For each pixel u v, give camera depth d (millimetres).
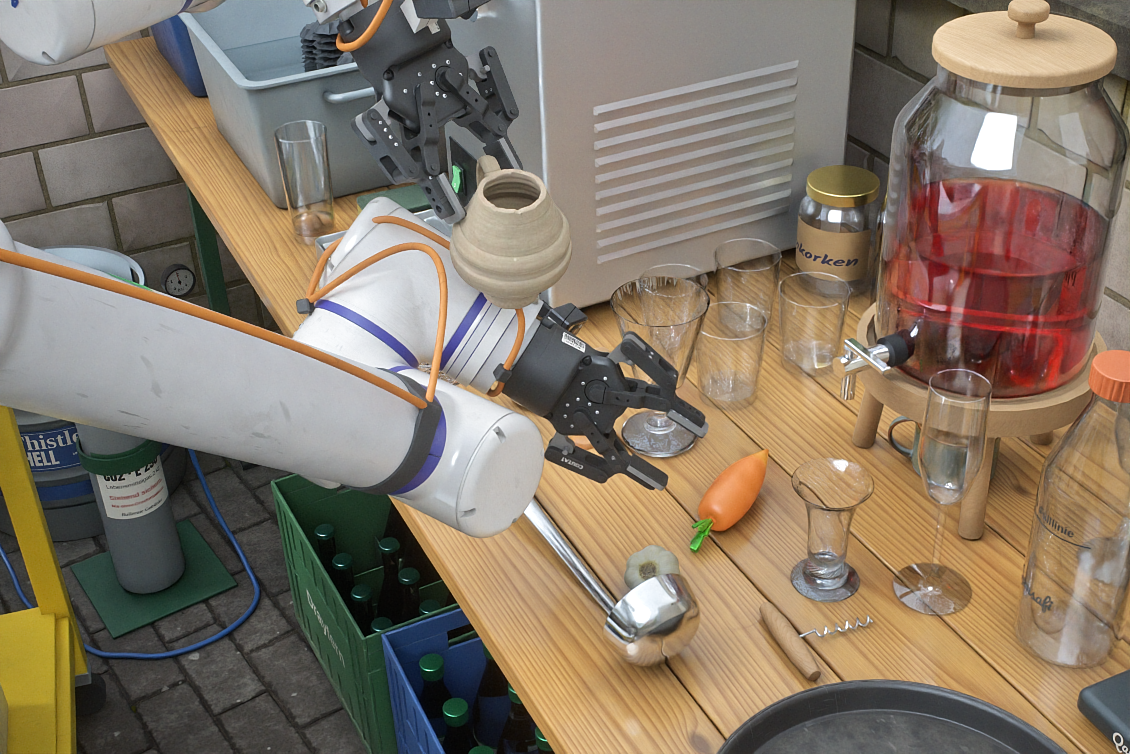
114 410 800
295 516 2265
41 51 1008
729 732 1128
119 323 780
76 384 767
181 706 2222
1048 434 1419
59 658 2024
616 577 1284
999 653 1190
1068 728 1120
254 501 2645
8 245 710
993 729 1108
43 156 2625
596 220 1594
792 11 1576
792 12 1577
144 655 2305
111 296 783
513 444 1069
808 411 1489
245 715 2202
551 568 1298
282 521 2238
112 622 2377
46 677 1976
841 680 1176
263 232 1868
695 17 1523
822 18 1599
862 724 1125
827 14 1600
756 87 1604
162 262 2831
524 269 1076
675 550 1313
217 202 1946
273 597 2429
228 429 870
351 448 963
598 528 1343
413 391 1021
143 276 2547
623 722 1140
